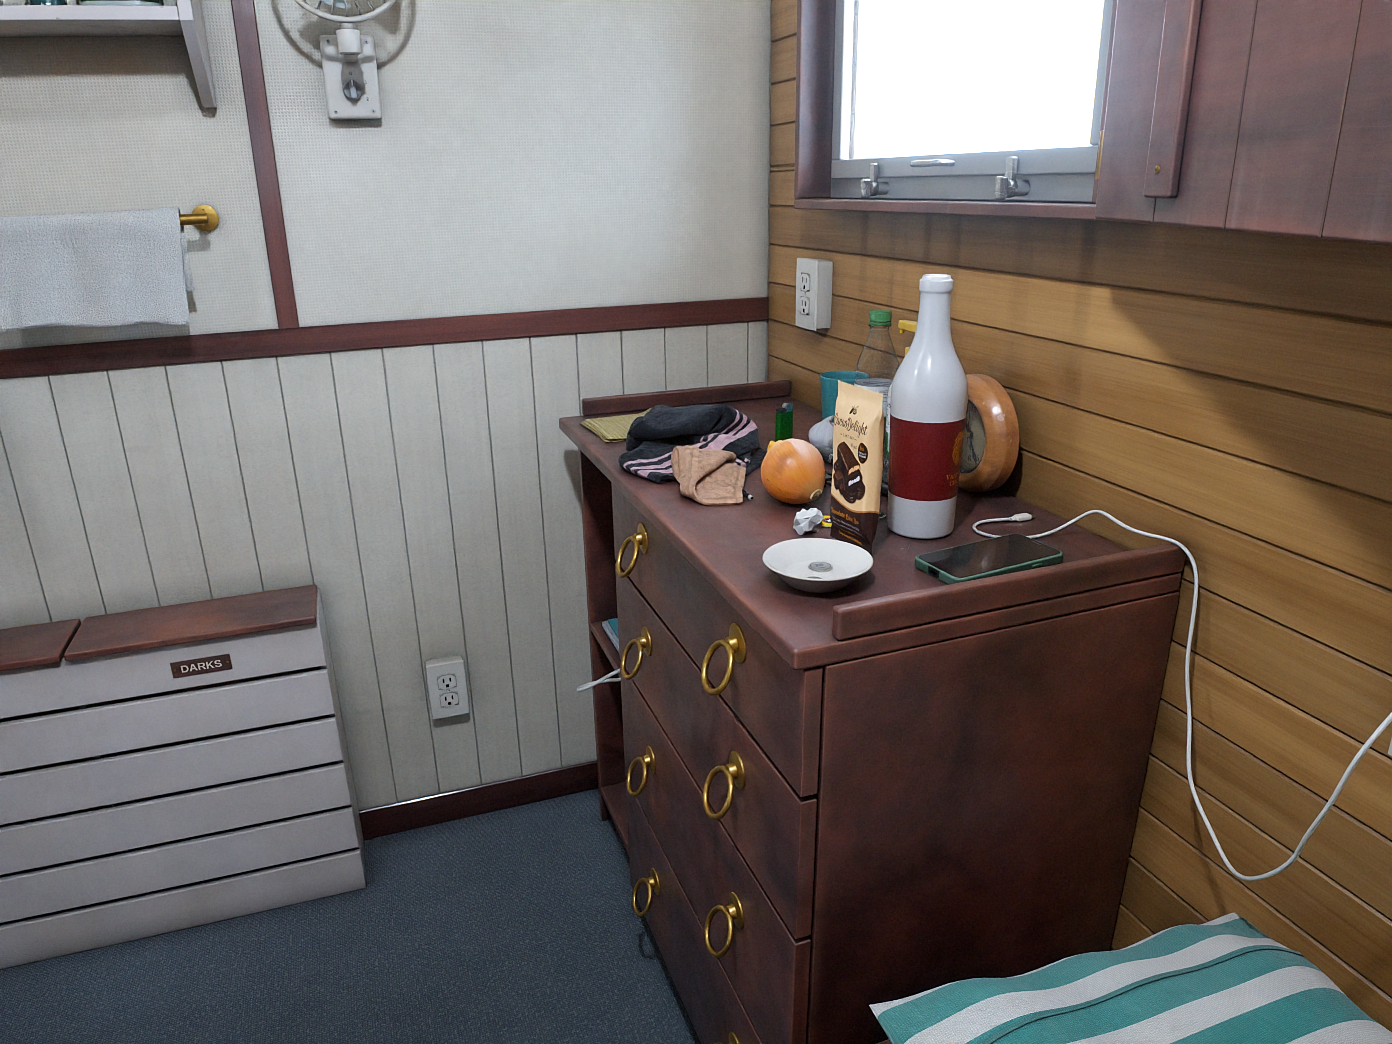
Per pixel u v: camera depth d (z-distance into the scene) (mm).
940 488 994
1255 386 821
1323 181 543
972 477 1136
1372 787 758
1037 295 1071
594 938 1582
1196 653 925
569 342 1663
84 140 1316
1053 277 1044
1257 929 815
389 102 1441
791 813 864
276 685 1523
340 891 1686
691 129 1616
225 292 1446
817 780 839
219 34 1333
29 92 1274
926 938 962
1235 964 716
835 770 840
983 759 904
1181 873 973
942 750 880
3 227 1245
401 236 1510
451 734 1830
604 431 1465
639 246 1651
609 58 1532
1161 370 917
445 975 1508
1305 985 687
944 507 1005
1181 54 683
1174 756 964
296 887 1653
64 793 1456
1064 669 903
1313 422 770
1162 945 766
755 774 942
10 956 1508
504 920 1624
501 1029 1406
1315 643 796
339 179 1451
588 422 1526
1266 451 817
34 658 1366
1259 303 804
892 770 865
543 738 1906
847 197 1425
